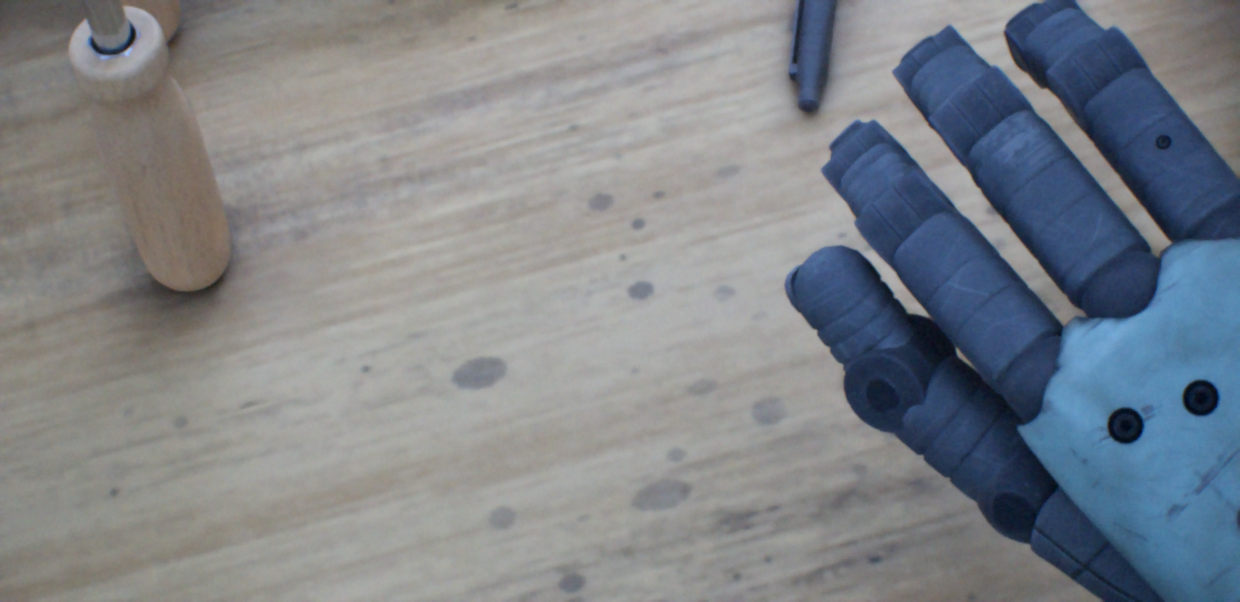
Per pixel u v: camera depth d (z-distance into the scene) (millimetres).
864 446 941
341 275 1000
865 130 809
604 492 942
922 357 784
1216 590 745
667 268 987
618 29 1046
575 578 926
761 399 955
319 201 1019
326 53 1055
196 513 955
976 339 762
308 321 992
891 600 910
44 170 1040
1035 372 752
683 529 931
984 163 773
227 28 1067
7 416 984
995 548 915
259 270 1005
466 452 956
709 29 1042
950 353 793
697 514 934
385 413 968
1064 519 770
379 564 937
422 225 1008
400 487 952
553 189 1011
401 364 978
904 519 925
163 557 947
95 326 1000
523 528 938
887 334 783
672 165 1011
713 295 979
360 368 979
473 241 1002
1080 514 768
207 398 979
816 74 1015
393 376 976
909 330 786
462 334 982
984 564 913
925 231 774
